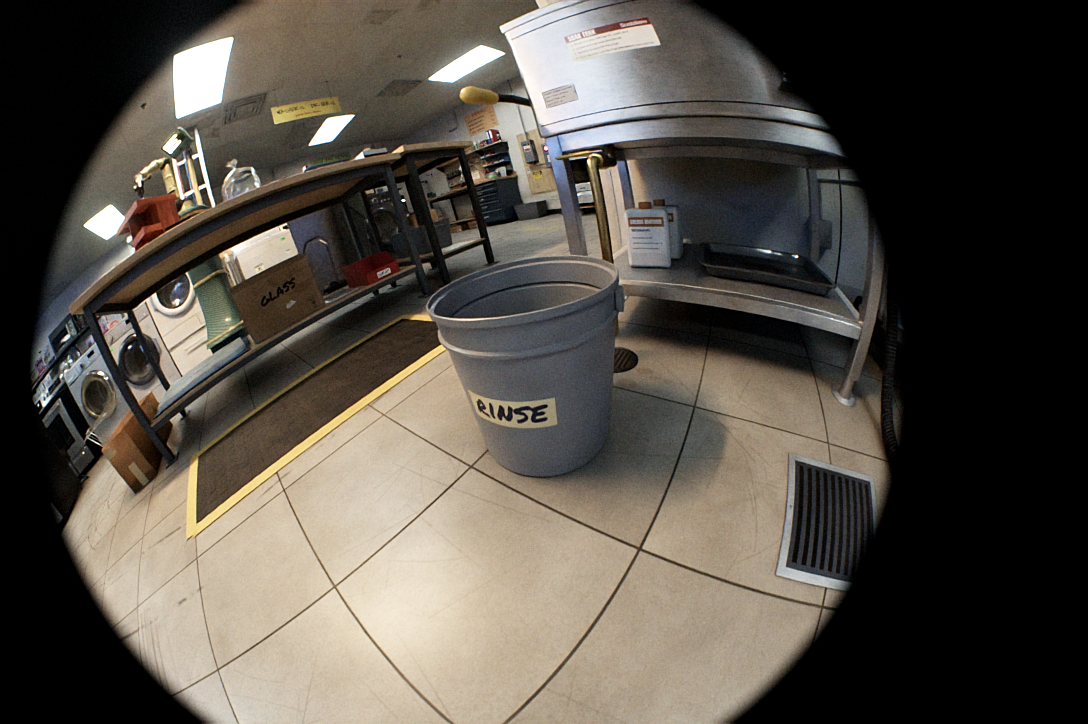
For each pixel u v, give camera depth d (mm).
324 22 1144
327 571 406
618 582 295
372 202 3234
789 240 587
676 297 567
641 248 687
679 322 770
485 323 330
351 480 593
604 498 412
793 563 176
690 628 200
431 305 464
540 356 346
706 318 745
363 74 2455
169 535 501
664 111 337
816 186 347
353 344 1350
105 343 592
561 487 456
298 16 905
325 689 221
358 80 2571
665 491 380
